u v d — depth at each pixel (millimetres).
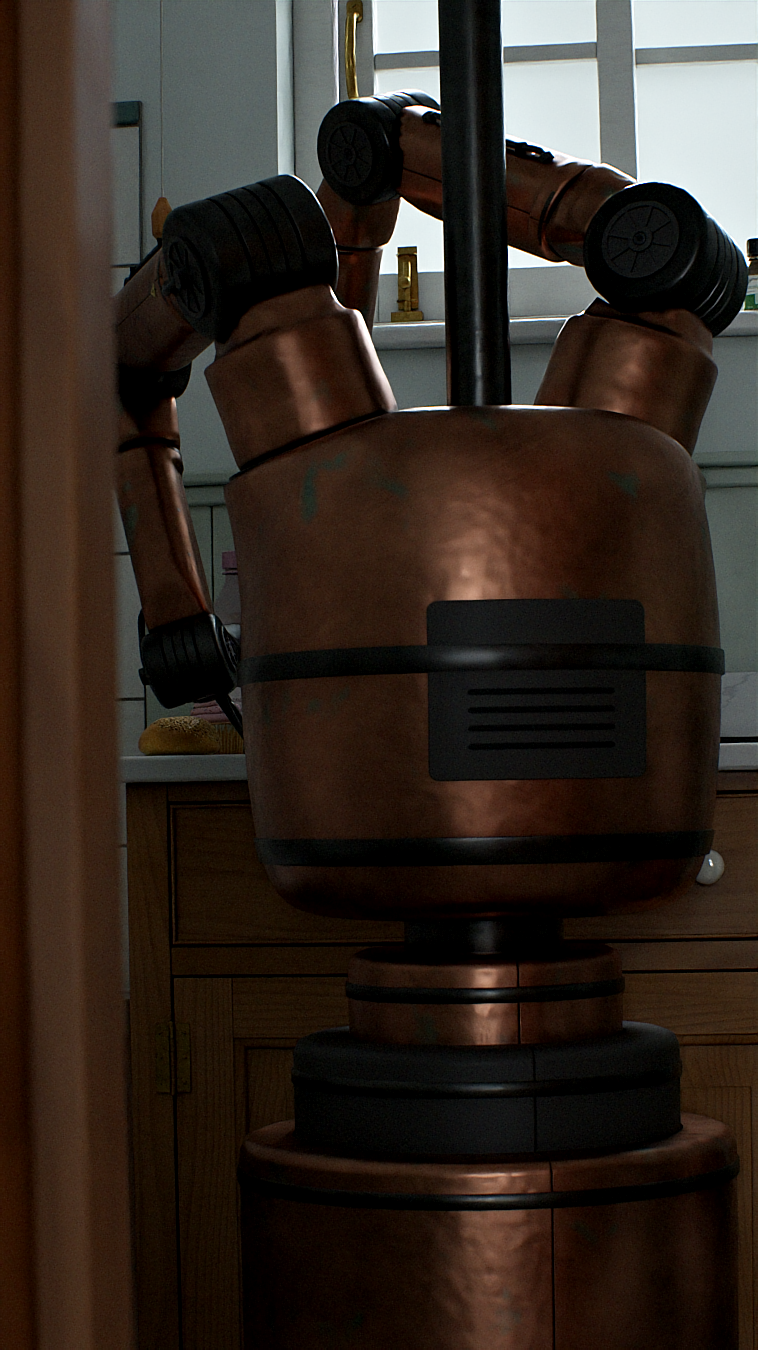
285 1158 2137
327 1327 2097
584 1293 2062
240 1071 2601
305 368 2211
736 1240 2205
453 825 2074
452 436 2097
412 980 2166
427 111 2463
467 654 2066
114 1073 587
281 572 2155
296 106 3097
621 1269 2075
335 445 2134
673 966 2540
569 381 2282
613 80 3062
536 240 2386
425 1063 2112
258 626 2188
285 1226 2132
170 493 2517
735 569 2900
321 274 2250
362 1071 2137
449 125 2247
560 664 2073
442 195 2257
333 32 3100
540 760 2071
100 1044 577
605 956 2206
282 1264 2135
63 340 571
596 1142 2121
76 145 575
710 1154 2146
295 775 2138
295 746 2135
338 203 2545
